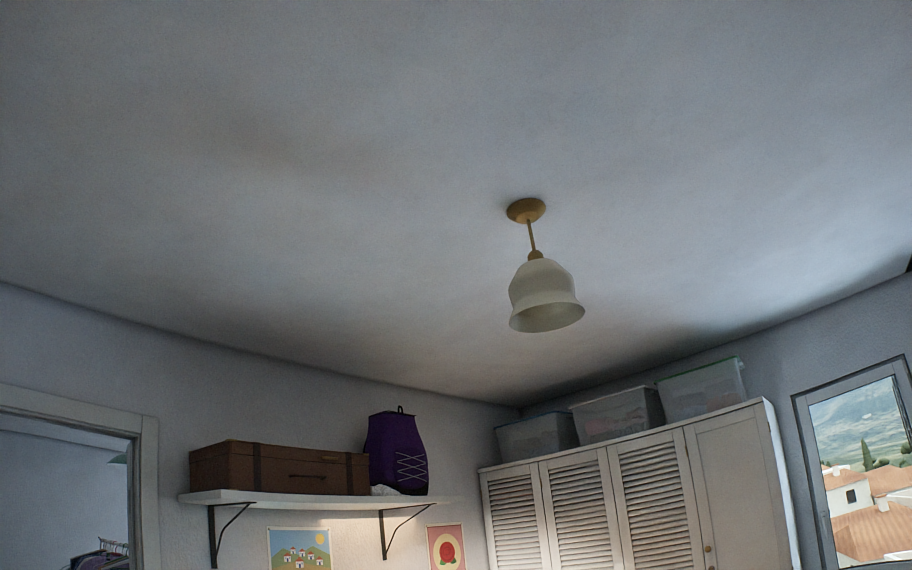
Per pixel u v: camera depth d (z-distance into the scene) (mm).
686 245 1604
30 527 3208
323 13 740
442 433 2834
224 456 1469
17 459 3315
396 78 895
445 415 2908
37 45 640
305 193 1172
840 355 2270
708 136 1109
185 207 1144
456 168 1157
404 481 2111
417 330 2022
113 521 3841
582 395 3256
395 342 2116
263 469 1524
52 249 1181
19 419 2979
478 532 2764
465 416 3045
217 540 1638
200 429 1763
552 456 2662
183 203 1129
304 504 1661
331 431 2256
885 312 2140
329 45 803
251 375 2031
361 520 2195
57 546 3320
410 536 2378
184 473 1643
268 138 988
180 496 1560
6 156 836
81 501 3658
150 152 950
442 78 908
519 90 954
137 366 1639
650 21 805
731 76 928
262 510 1839
